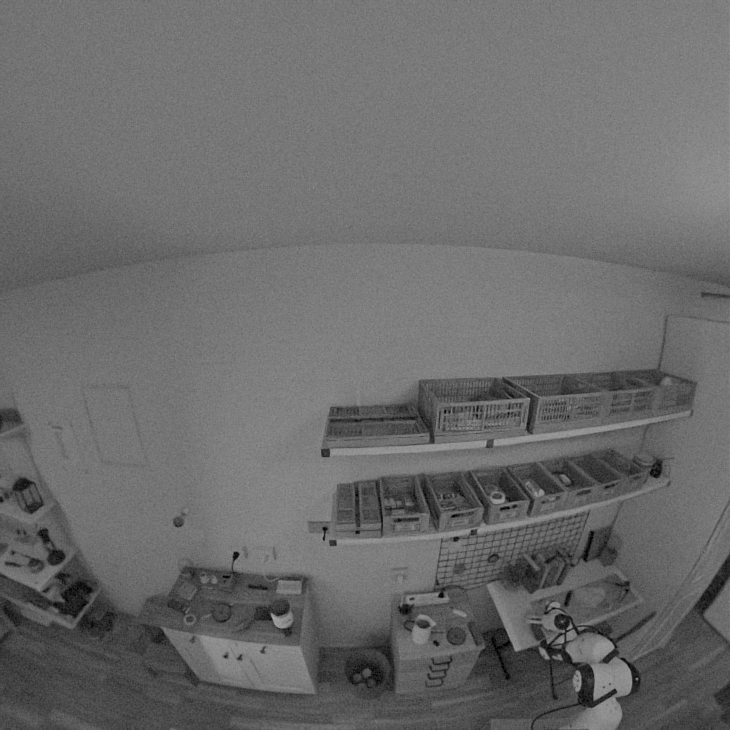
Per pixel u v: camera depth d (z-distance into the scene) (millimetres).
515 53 147
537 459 1320
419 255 1092
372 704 1212
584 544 1508
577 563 1459
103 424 1198
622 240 679
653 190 322
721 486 807
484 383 1170
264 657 1089
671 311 1177
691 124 154
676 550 976
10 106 114
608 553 1387
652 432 1272
